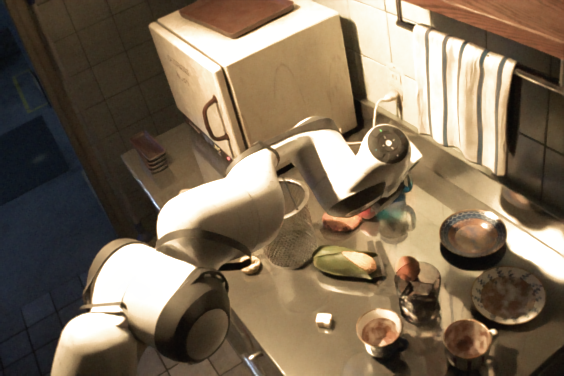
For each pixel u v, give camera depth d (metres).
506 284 1.123
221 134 1.506
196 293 0.679
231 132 1.424
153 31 1.617
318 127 0.984
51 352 2.363
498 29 0.739
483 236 1.233
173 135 1.836
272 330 1.171
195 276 0.692
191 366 2.175
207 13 1.584
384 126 0.952
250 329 1.184
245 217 0.760
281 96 1.448
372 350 1.037
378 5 1.345
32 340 2.436
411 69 1.357
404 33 1.312
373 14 1.381
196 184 1.609
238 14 1.529
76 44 2.170
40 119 4.076
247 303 1.240
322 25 1.416
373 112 1.560
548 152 1.089
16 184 3.460
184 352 0.668
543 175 1.134
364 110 1.597
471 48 0.953
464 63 0.971
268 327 1.179
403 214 1.348
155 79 2.411
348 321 1.148
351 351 1.092
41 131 3.923
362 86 1.593
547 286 1.103
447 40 0.994
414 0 0.860
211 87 1.383
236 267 0.809
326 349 1.108
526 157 1.152
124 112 2.403
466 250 1.210
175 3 2.307
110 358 0.659
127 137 2.462
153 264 0.721
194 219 0.719
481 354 0.955
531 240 1.202
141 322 0.686
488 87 0.958
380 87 1.515
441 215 1.319
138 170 1.725
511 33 0.723
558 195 1.118
